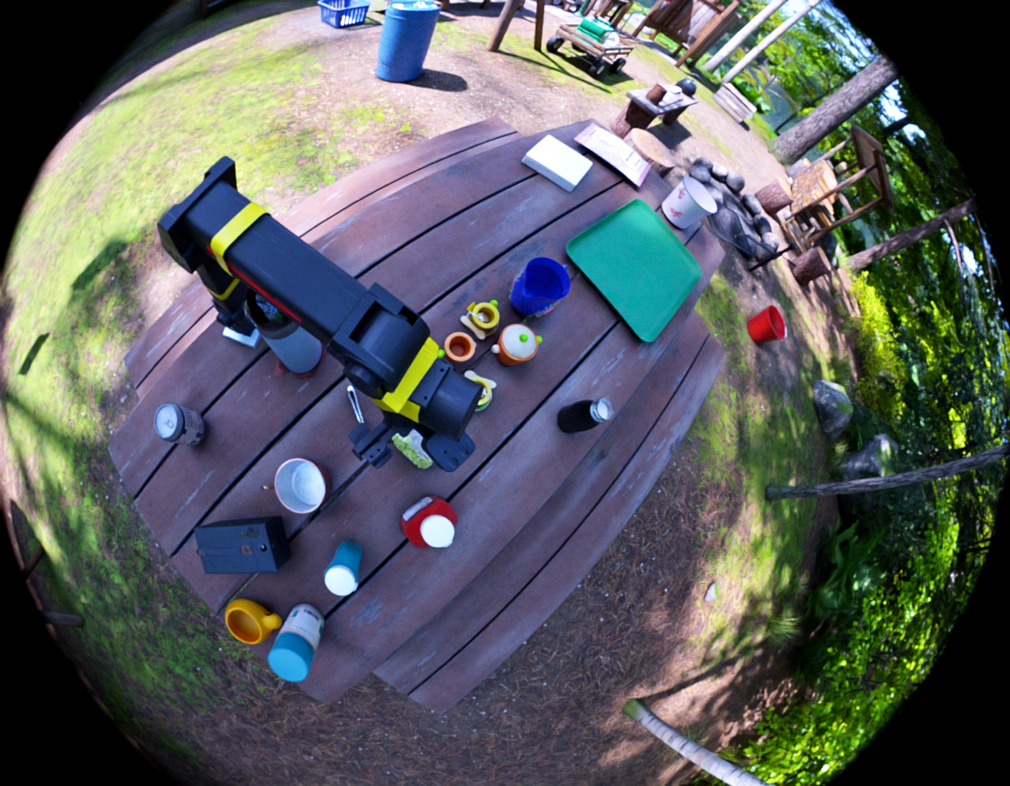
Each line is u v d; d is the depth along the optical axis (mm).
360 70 1709
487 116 1907
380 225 719
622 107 2515
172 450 494
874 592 1224
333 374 631
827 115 2809
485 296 760
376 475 620
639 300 899
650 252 962
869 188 3711
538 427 737
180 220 182
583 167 917
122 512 844
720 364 1426
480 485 676
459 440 413
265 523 447
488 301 760
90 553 683
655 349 883
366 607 556
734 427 1980
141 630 712
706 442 1866
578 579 1024
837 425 2321
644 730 1363
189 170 1203
